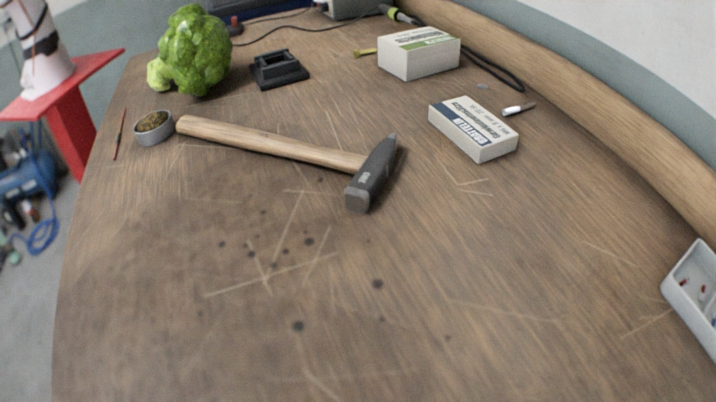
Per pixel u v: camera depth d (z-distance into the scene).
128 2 1.579
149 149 0.456
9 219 1.595
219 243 0.332
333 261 0.314
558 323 0.255
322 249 0.324
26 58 0.624
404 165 0.402
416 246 0.322
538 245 0.313
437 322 0.268
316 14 0.843
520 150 0.415
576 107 0.452
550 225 0.329
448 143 0.428
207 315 0.277
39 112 0.602
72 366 0.229
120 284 0.297
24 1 0.520
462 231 0.331
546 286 0.281
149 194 0.388
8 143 1.451
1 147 1.434
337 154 0.387
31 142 1.493
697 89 0.274
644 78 0.346
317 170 0.402
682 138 0.315
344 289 0.294
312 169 0.404
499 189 0.369
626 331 0.238
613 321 0.248
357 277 0.302
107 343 0.251
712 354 0.193
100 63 0.762
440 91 0.521
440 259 0.310
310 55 0.640
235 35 0.771
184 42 0.469
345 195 0.344
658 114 0.342
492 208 0.350
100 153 0.462
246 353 0.253
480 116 0.428
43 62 0.656
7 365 0.968
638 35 0.330
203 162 0.425
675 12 0.264
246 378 0.239
